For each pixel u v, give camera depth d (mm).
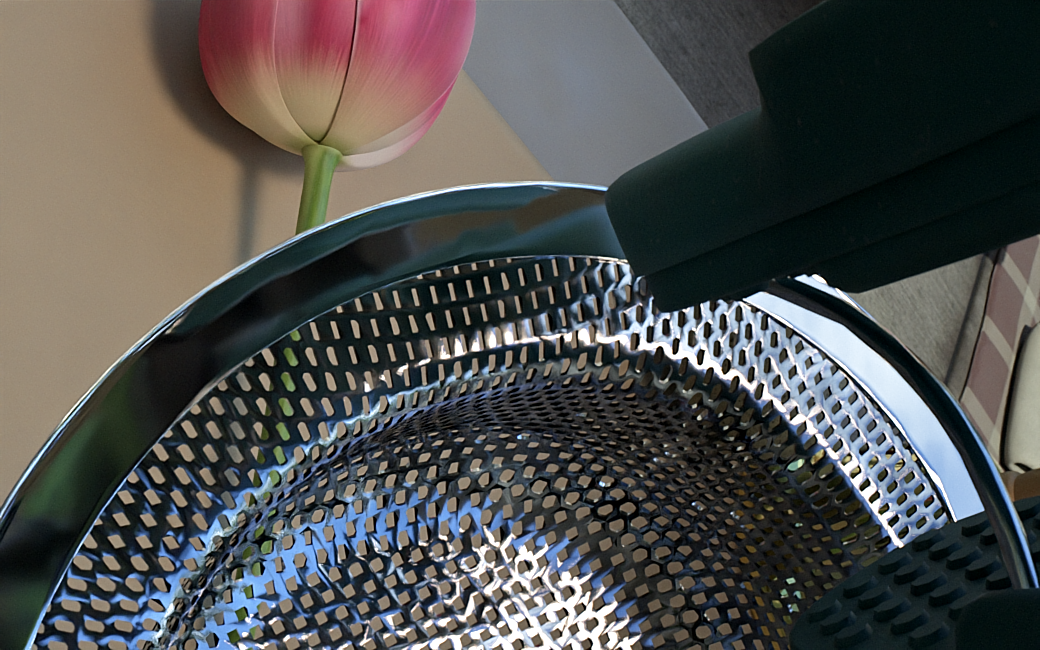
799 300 112
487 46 464
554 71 476
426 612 150
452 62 364
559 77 476
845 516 129
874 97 77
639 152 484
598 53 492
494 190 131
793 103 84
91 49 388
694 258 99
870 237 81
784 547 137
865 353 132
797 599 139
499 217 130
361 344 125
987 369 1908
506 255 129
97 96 383
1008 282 2026
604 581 407
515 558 153
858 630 95
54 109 376
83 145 376
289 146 376
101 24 392
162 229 378
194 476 120
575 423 142
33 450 338
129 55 393
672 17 1807
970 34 69
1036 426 1839
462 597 151
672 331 130
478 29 465
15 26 379
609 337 129
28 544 116
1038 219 69
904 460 130
